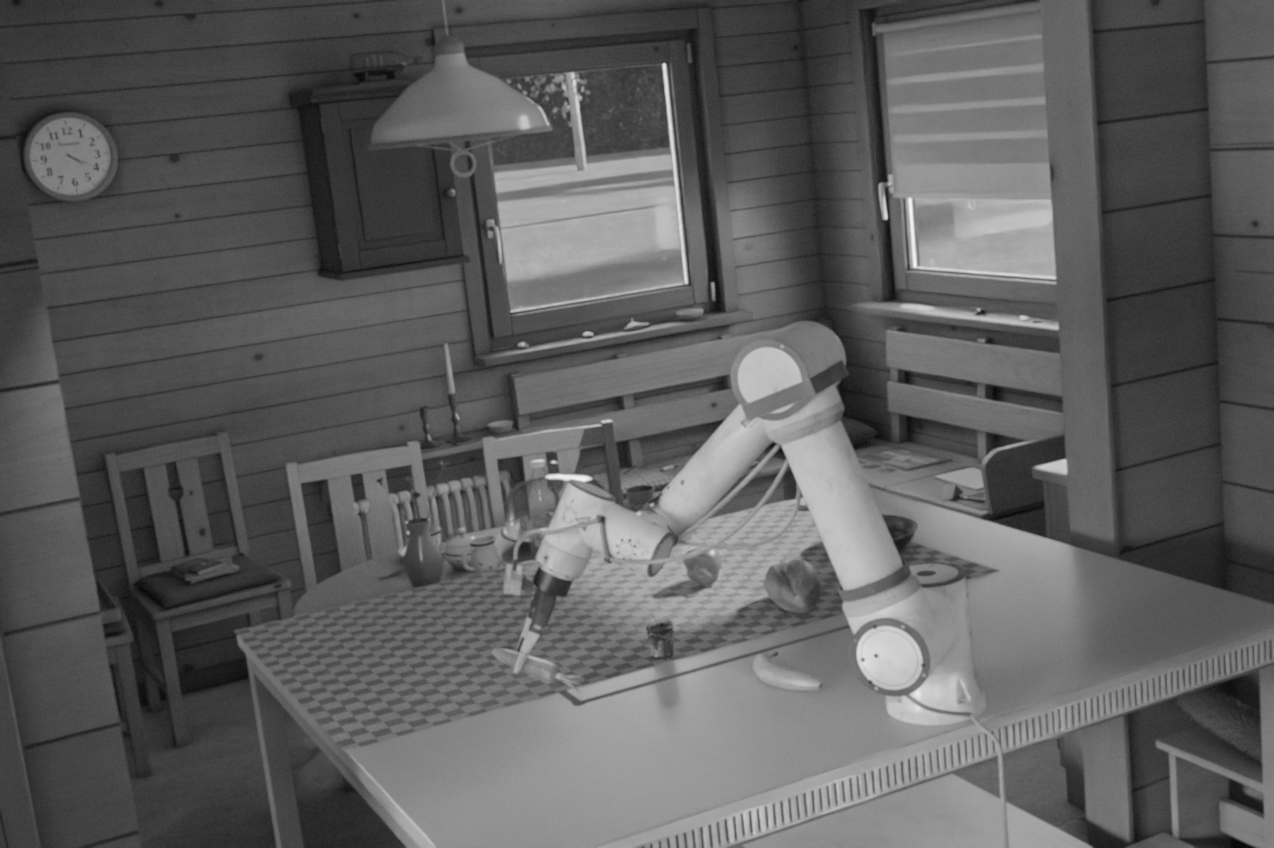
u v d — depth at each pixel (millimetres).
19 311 2231
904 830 3411
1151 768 3351
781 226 6282
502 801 2260
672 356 6067
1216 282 3263
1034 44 5097
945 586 2346
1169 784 3381
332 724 2616
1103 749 3351
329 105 5163
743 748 2355
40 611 2292
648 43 5956
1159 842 3296
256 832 4280
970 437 5728
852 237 6161
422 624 3087
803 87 6254
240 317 5361
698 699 2563
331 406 5541
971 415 5584
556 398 5861
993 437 5572
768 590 2953
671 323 6051
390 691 2740
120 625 4686
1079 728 2475
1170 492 3280
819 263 6383
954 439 5814
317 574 5591
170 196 5210
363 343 5566
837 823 3475
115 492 5155
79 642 2322
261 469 5456
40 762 2318
